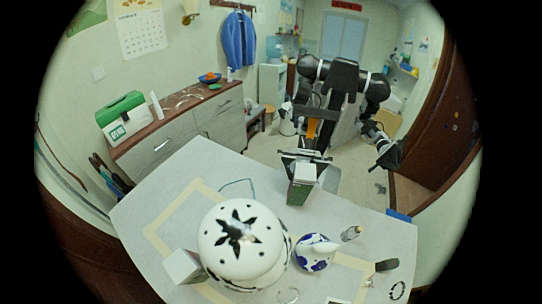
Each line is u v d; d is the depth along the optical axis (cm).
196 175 57.6
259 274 14.1
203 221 18.5
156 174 57.0
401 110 148.8
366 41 219.3
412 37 106.5
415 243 27.7
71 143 44.6
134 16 50.5
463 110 49.5
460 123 57.5
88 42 34.0
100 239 30.9
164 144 71.9
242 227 16.7
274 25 185.5
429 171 108.4
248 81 192.3
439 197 48.0
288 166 42.1
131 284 36.6
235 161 63.6
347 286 25.1
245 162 63.2
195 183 54.5
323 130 68.1
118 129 53.6
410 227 33.2
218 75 121.3
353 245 34.6
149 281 24.8
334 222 41.6
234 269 13.5
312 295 25.1
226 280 16.9
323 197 49.3
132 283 38.0
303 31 284.0
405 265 23.3
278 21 189.0
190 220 42.9
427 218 52.2
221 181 55.6
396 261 22.3
